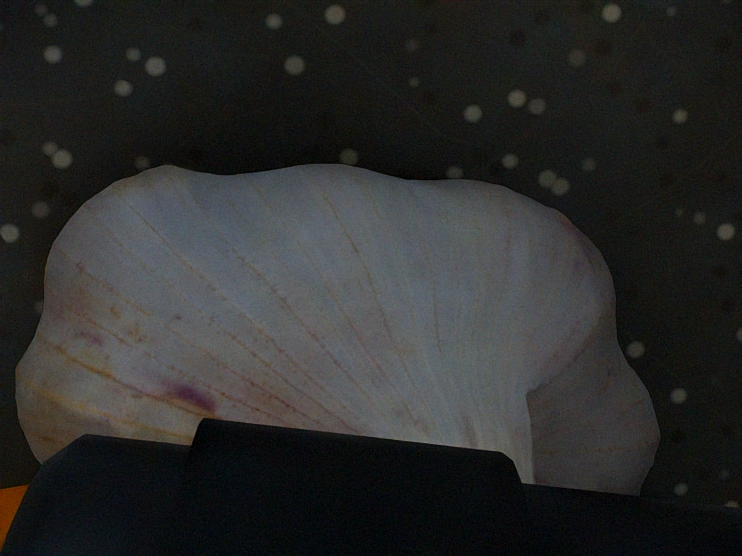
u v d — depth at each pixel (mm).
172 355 131
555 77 169
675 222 175
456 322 131
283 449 57
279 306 131
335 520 52
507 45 167
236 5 162
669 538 56
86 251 138
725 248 177
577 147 172
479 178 171
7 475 172
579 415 136
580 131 171
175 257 134
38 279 167
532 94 169
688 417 182
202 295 132
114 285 134
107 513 53
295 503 52
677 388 181
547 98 170
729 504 186
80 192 165
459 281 134
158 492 54
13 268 166
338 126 167
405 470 56
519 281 135
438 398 126
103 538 52
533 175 172
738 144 174
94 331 135
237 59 164
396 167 169
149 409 130
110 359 133
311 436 59
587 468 137
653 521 58
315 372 128
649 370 180
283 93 165
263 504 52
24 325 168
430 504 54
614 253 175
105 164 164
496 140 170
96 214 140
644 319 178
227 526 50
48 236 166
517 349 132
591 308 139
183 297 132
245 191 142
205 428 58
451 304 132
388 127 168
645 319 178
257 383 129
